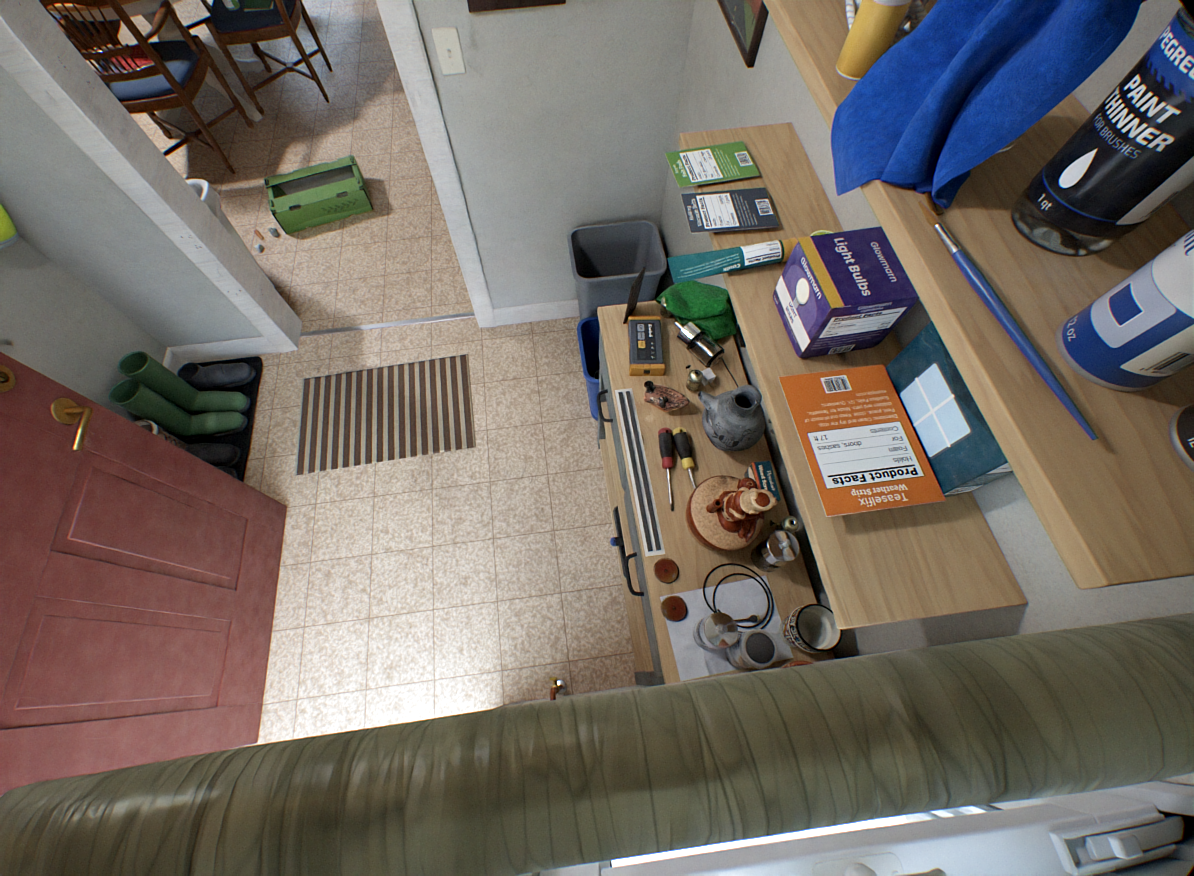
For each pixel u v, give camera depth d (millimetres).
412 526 2076
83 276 1936
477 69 1462
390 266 2682
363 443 2236
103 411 1314
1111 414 335
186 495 1566
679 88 1587
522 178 1800
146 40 2392
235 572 1746
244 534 1817
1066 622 548
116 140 1534
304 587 1978
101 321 2023
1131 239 399
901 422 657
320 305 2578
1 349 1650
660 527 1142
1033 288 381
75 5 2185
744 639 918
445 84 1487
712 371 1314
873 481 623
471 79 1484
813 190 885
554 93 1550
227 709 1622
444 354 2435
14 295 1712
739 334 1266
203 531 1614
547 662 1851
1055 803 377
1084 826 343
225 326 2272
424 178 2971
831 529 629
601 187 1877
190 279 2010
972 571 604
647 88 1574
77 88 1423
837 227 846
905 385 664
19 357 1702
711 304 1320
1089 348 337
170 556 1472
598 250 2085
